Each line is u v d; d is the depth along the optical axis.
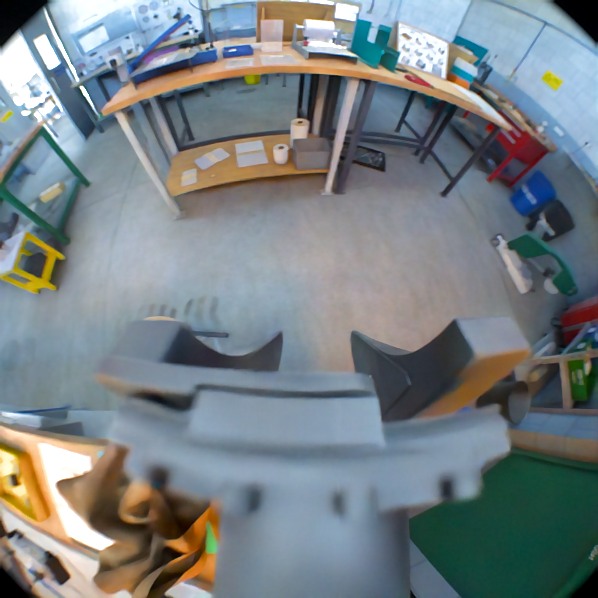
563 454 0.430
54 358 0.915
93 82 1.152
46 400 0.815
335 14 1.208
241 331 1.103
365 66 0.602
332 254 1.271
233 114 1.710
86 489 0.101
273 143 1.264
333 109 1.115
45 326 0.961
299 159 1.108
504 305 1.301
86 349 0.974
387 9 1.053
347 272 1.245
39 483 0.121
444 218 1.473
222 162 1.178
